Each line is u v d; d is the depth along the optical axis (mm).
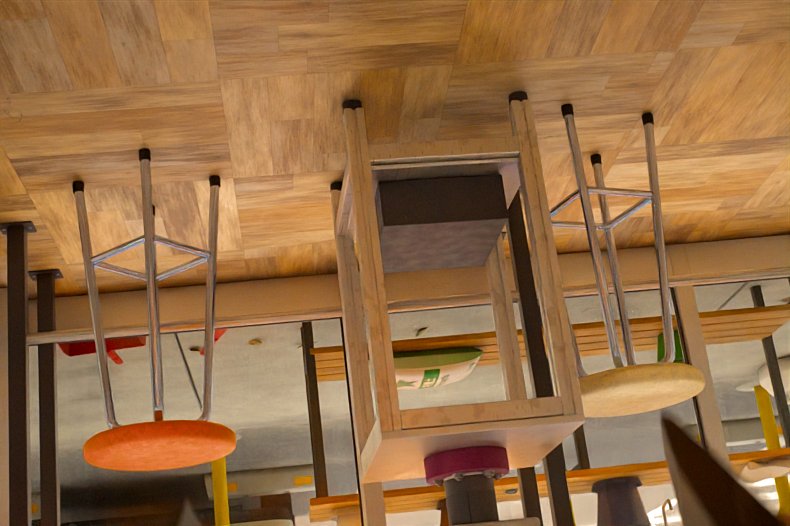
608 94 2544
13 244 2797
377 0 2094
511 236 2900
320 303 3363
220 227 2983
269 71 2283
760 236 3539
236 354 4054
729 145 2876
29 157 2502
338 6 2098
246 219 2955
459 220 2449
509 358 2701
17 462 2627
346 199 2556
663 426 181
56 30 2064
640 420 6017
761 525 154
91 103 2318
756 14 2298
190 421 2368
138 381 4227
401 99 2454
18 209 2740
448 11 2156
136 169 2616
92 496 6204
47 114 2339
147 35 2113
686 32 2332
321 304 3362
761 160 2988
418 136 2627
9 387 2682
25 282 2777
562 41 2307
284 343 3999
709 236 3485
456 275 3422
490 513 2348
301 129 2529
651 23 2283
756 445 7188
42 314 3085
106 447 2347
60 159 2528
